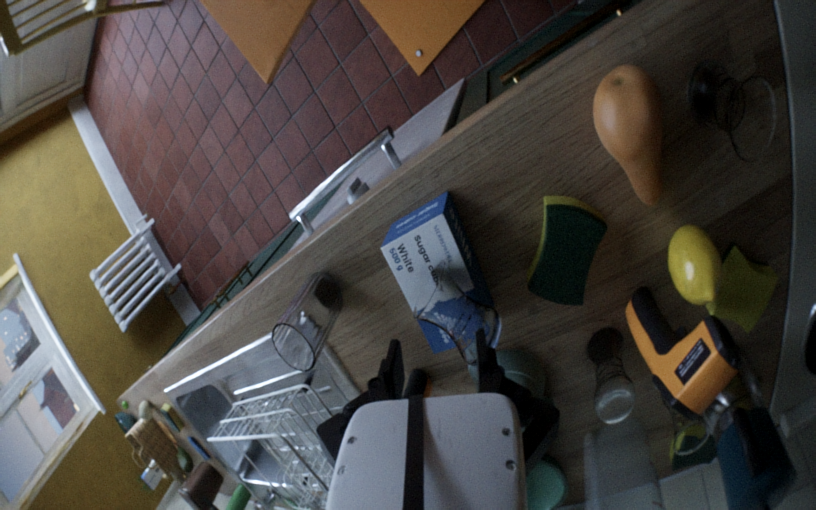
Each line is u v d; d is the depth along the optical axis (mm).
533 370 380
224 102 1518
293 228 1314
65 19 1341
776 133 142
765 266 184
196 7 1327
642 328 260
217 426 1147
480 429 147
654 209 250
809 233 139
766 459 144
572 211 272
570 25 589
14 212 1474
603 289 312
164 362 927
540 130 279
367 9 1076
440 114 710
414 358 477
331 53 1218
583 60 232
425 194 361
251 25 328
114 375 1844
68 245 1776
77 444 1511
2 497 1083
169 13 1394
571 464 446
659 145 192
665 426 337
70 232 1804
